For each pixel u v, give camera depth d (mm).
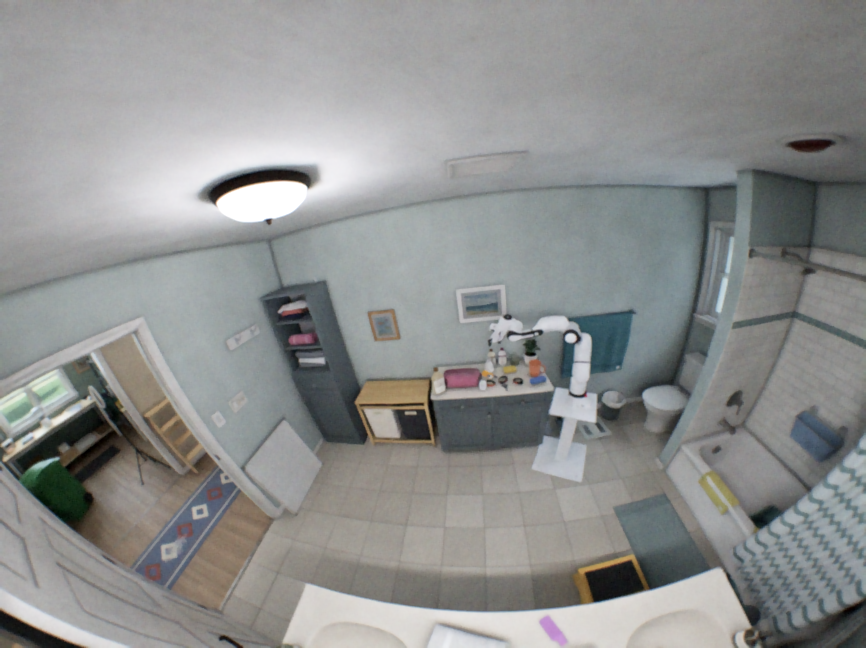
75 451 1893
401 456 2299
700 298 1632
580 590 836
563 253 1804
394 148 601
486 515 1563
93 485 1641
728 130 323
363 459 2315
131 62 97
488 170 953
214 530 1481
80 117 112
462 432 2068
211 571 1115
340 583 1159
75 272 621
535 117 455
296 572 1220
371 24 167
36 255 303
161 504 1643
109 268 813
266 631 778
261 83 221
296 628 501
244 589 1035
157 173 329
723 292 1415
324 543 1464
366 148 565
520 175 1157
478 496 1740
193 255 1353
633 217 1574
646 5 98
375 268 2095
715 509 811
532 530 1359
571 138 589
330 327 2212
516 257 1883
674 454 1328
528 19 163
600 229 1671
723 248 1350
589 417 1476
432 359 2374
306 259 2151
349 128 431
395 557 1340
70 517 1073
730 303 891
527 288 1967
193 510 1646
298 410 2305
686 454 1191
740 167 596
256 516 1676
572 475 1688
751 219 668
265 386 1929
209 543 1350
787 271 677
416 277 2075
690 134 417
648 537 1000
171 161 315
